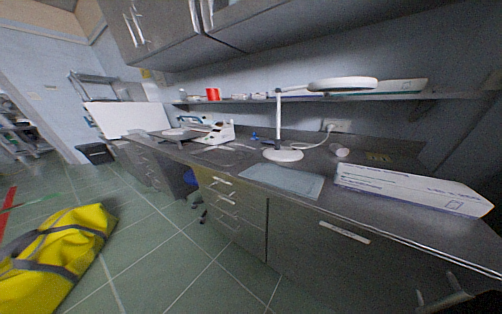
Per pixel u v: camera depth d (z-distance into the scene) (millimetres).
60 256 705
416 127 576
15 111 2801
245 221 628
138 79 1708
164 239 996
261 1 417
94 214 963
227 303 672
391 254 301
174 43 664
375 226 268
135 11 696
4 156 2689
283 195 363
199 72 1099
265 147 756
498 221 417
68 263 710
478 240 239
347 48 580
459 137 525
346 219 289
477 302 400
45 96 1851
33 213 1249
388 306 379
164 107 1673
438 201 293
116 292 715
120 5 737
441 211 299
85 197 1461
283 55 722
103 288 731
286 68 742
